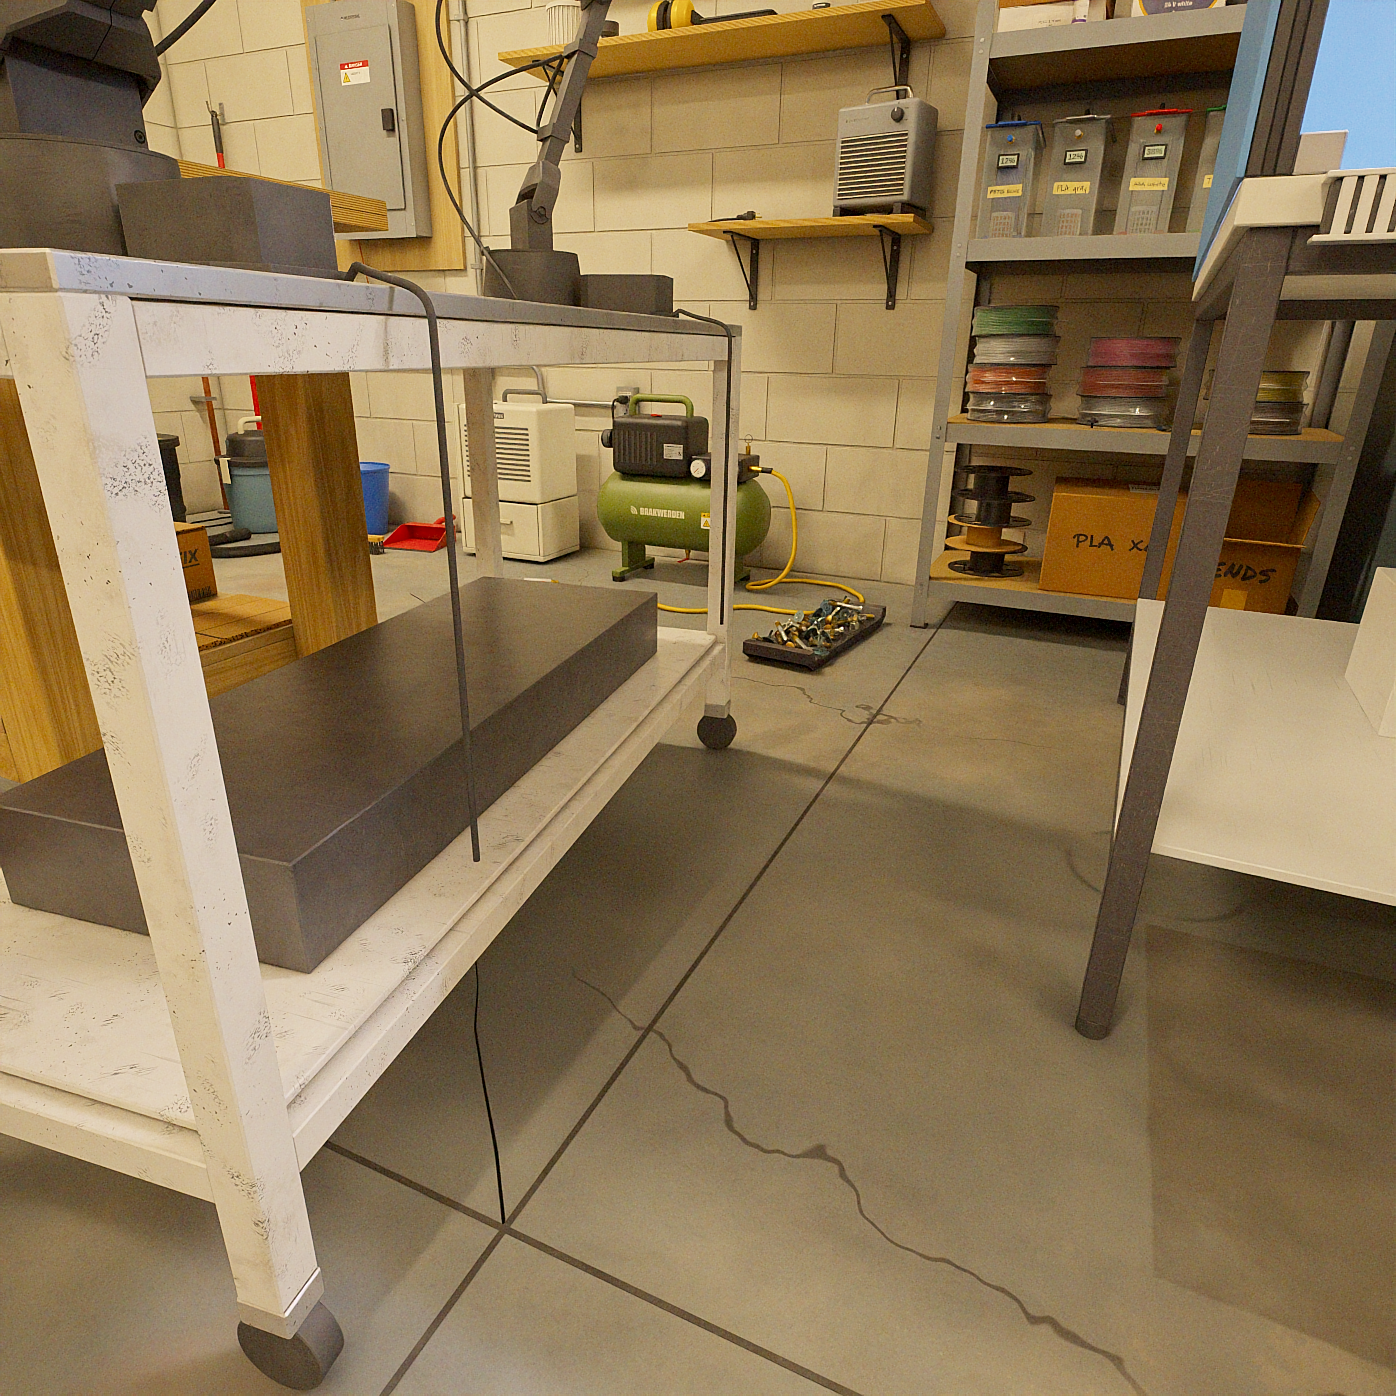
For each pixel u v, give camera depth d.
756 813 1.414
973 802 1.460
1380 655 1.210
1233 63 2.036
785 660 2.037
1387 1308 0.693
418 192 2.991
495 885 0.846
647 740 1.190
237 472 3.287
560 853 0.948
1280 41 0.636
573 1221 0.751
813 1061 0.924
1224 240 0.786
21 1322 0.667
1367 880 0.838
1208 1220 0.761
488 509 1.592
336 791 0.774
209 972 0.487
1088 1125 0.853
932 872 1.262
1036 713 1.825
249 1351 0.625
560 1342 0.660
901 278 2.525
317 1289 0.615
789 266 2.641
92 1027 0.646
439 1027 0.961
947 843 1.337
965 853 1.311
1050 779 1.543
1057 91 2.228
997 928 1.142
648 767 1.563
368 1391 0.627
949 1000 1.014
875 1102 0.875
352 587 1.341
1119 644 2.267
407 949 0.734
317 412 1.230
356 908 0.750
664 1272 0.711
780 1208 0.765
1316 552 1.948
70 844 0.731
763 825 1.379
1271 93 0.647
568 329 0.816
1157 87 2.144
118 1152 0.577
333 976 0.702
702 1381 0.636
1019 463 2.552
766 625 2.375
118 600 0.411
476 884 0.824
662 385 2.927
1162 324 2.303
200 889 0.473
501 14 2.761
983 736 1.712
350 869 0.736
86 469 0.390
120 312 0.390
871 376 2.648
